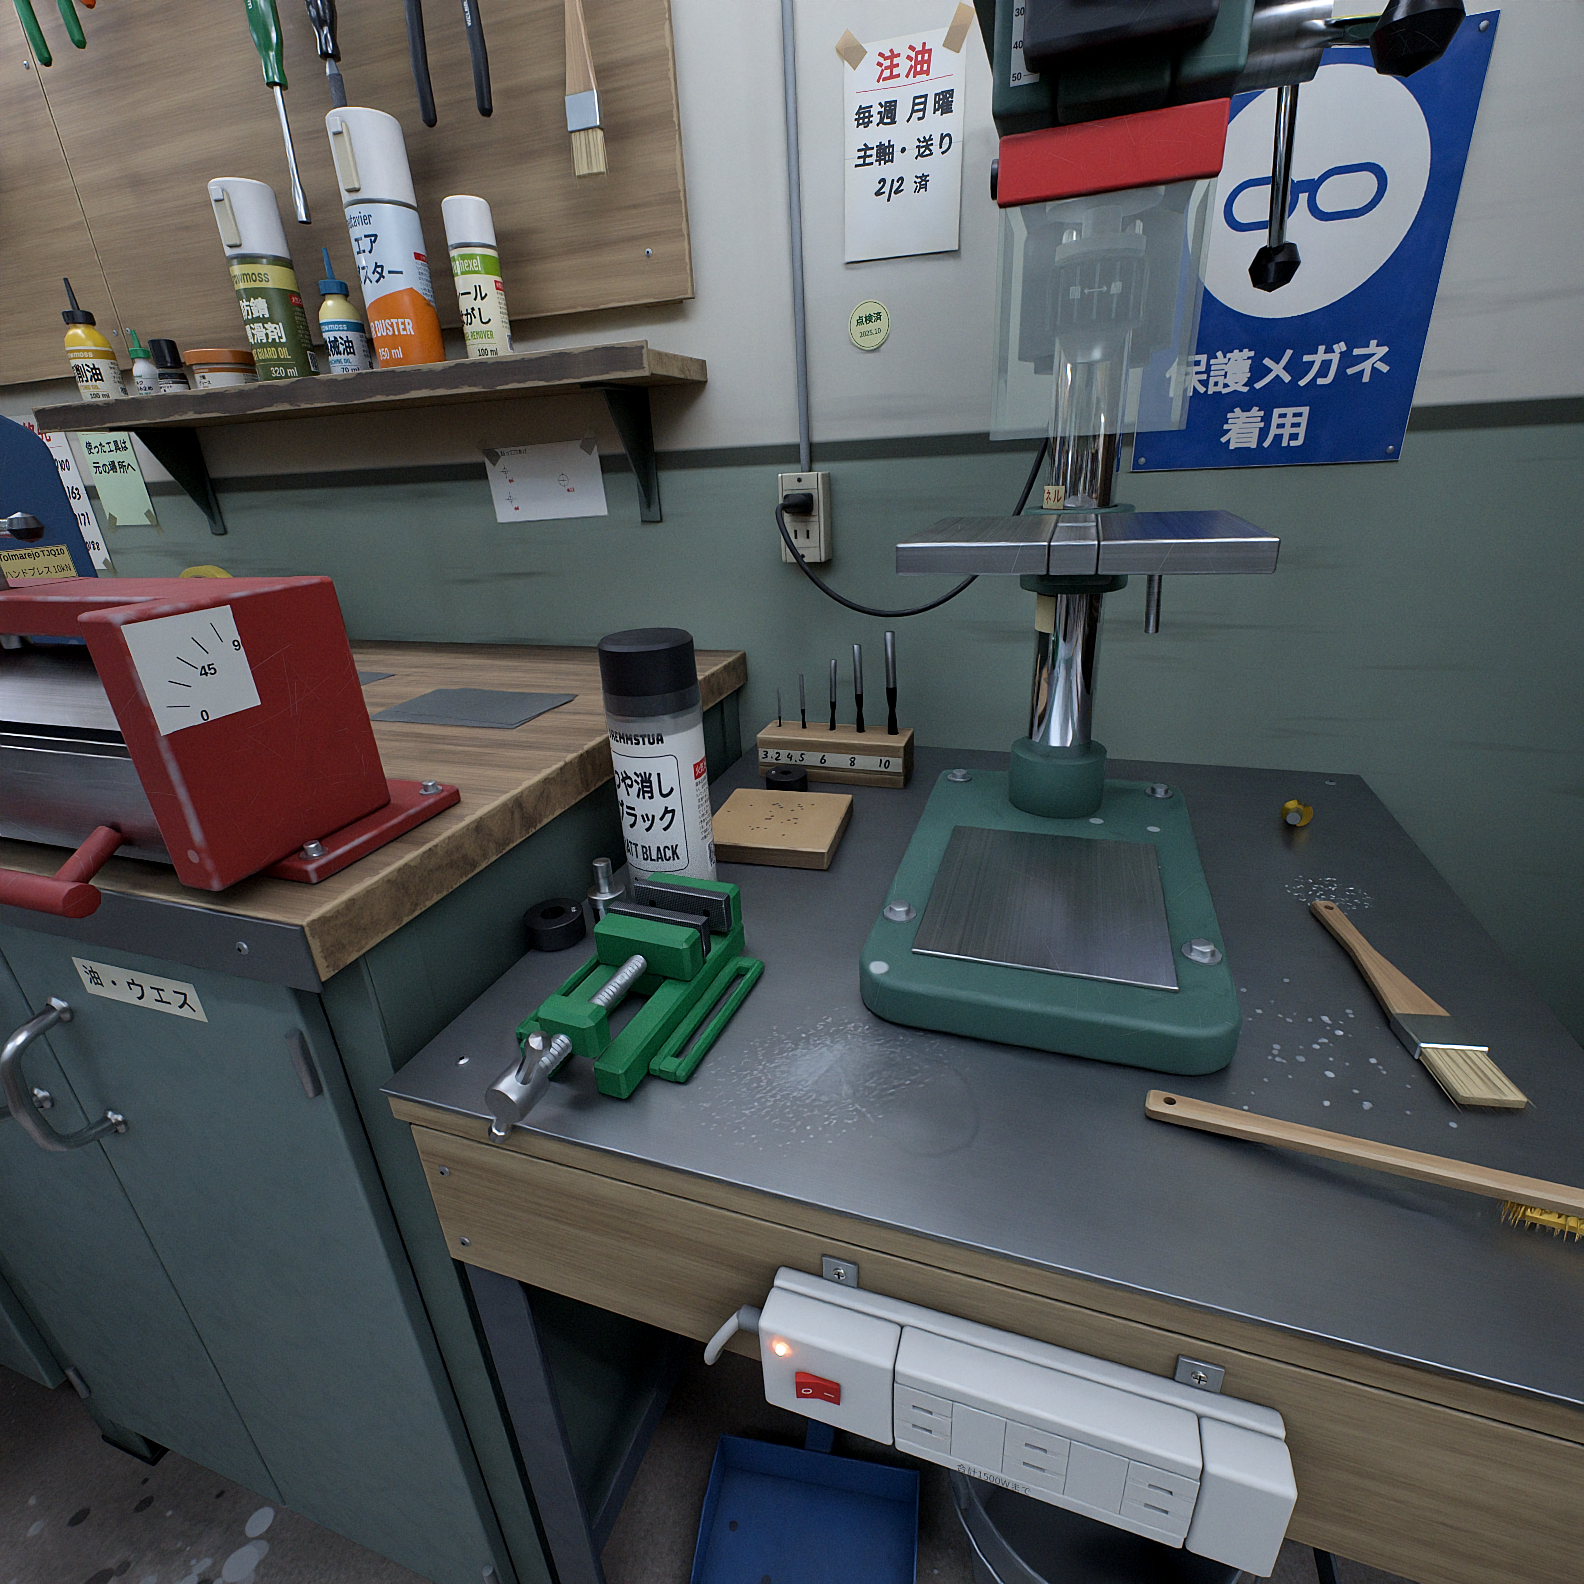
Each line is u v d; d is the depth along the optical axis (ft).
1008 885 1.691
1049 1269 1.024
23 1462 3.089
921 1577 2.640
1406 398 2.033
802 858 2.016
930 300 2.303
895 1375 1.066
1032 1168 1.156
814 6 2.132
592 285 2.522
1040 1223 1.074
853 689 2.837
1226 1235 1.045
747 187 2.346
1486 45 1.761
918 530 2.557
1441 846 2.409
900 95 2.139
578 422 2.793
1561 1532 0.927
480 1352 1.833
